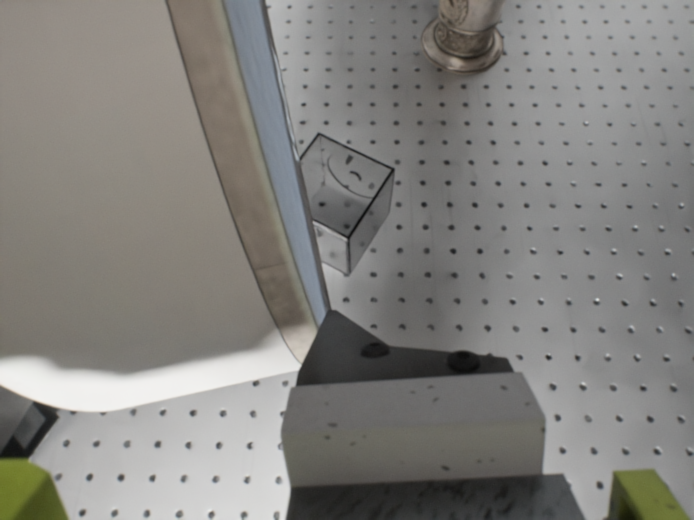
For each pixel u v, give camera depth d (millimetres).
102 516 373
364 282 446
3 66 76
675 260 451
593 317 431
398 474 71
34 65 76
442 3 498
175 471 385
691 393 404
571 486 378
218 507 375
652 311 432
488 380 75
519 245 459
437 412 69
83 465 388
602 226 466
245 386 411
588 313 432
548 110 522
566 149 502
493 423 67
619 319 430
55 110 78
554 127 513
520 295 440
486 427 67
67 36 75
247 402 405
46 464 388
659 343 421
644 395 404
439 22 533
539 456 69
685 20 572
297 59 555
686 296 438
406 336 426
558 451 388
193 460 388
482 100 528
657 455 389
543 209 474
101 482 383
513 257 455
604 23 571
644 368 413
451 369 83
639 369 412
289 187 127
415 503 67
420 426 67
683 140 505
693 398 403
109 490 380
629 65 546
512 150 502
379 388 76
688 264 450
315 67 550
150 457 389
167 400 407
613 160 496
